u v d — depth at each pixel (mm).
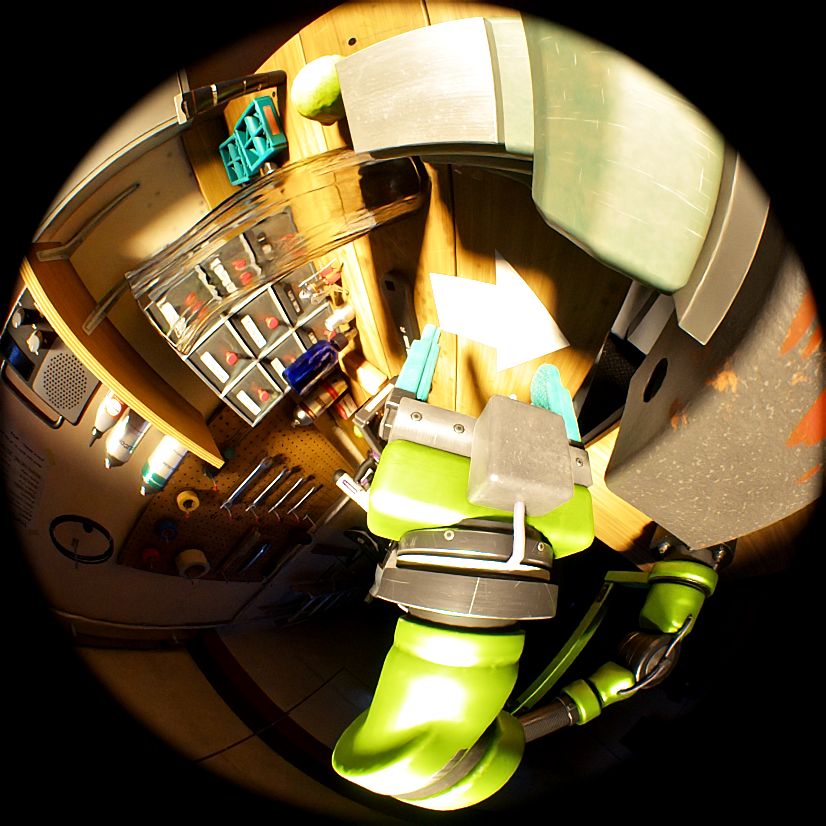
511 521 81
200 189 212
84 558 171
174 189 176
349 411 787
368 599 736
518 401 88
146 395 240
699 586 131
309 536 1002
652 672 92
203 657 583
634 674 107
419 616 69
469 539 72
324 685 1044
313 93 64
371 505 84
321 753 328
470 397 345
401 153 68
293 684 879
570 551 84
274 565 903
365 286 311
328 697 932
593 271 124
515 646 56
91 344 130
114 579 274
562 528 81
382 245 232
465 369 307
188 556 488
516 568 66
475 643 55
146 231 184
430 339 155
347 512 1351
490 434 79
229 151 171
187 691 302
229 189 247
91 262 117
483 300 209
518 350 226
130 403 200
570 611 2072
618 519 357
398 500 81
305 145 154
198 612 641
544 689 250
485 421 88
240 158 178
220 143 167
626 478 57
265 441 639
